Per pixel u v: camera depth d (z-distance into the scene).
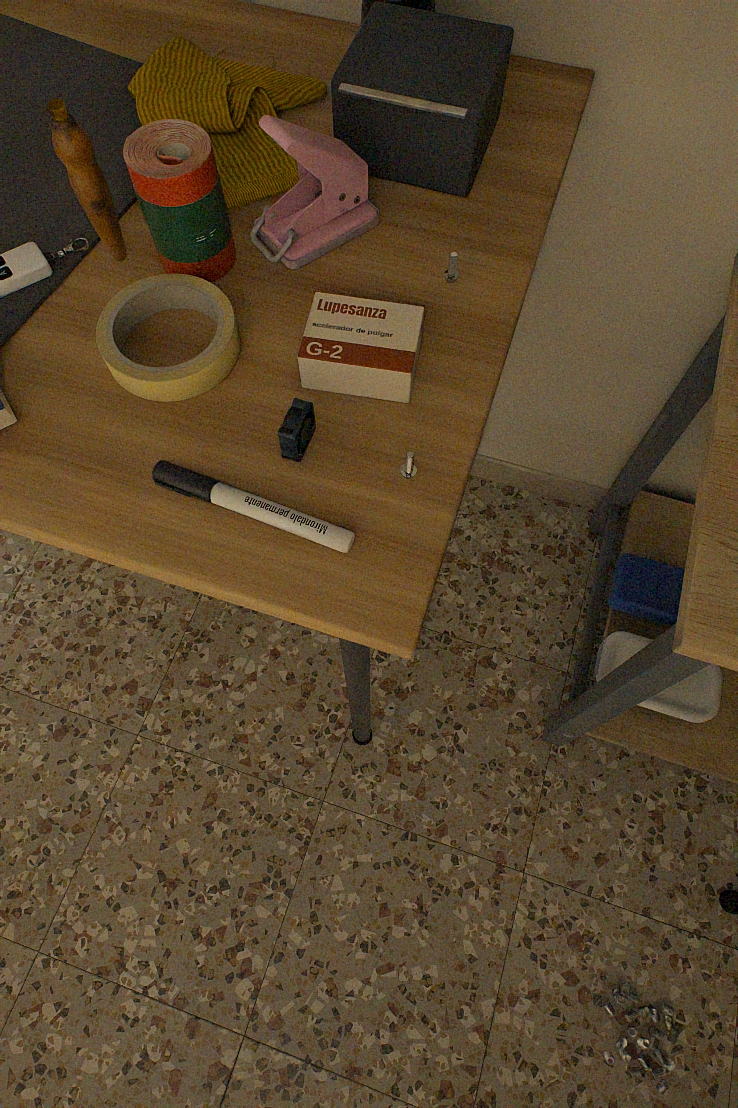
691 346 0.900
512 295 0.533
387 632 0.423
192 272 0.526
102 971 1.006
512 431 1.186
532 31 0.637
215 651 1.200
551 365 1.013
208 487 0.448
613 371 0.984
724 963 1.007
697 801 1.097
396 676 1.180
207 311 0.521
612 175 0.733
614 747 1.131
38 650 1.202
